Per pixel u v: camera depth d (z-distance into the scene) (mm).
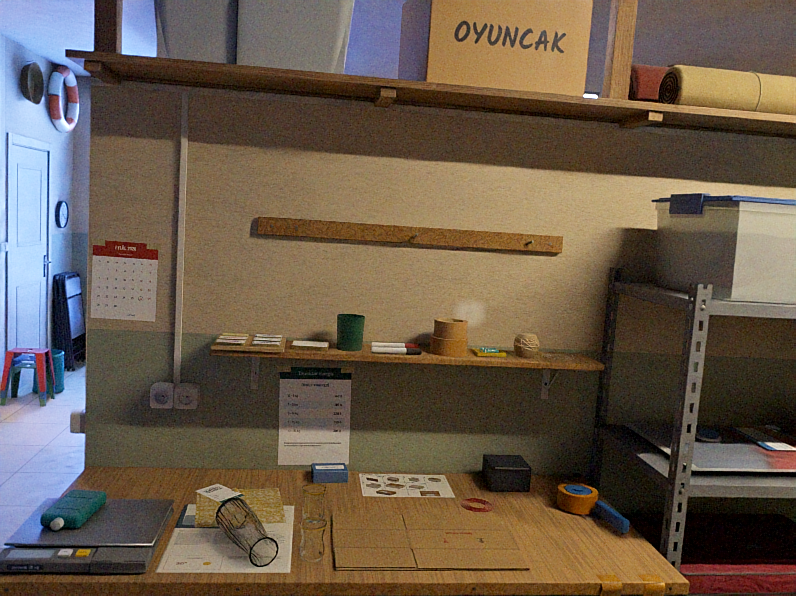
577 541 1760
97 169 1951
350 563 1558
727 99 1982
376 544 1657
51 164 6367
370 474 2119
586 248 2149
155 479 1974
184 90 1950
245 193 2007
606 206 2140
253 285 2041
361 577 1516
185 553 1569
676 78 1978
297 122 2001
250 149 1994
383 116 2028
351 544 1648
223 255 2020
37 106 6012
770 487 1757
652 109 1906
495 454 2193
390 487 2028
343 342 1970
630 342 2202
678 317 2212
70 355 6677
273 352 1901
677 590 1589
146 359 2029
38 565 1434
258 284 2042
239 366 2064
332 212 2043
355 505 1888
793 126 2021
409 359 1949
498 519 1842
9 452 4507
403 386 2131
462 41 1879
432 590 1517
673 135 2139
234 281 2033
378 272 2080
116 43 1930
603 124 2105
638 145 2130
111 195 1964
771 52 4347
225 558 1558
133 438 2052
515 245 2104
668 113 1943
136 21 3739
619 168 2131
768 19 3704
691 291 1693
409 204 2067
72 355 6672
